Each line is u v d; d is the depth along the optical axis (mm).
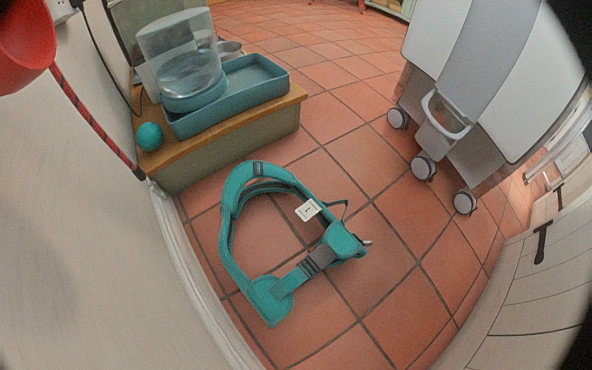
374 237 426
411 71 401
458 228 424
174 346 161
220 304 360
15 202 51
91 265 120
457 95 245
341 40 930
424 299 350
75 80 170
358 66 769
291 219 450
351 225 441
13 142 52
